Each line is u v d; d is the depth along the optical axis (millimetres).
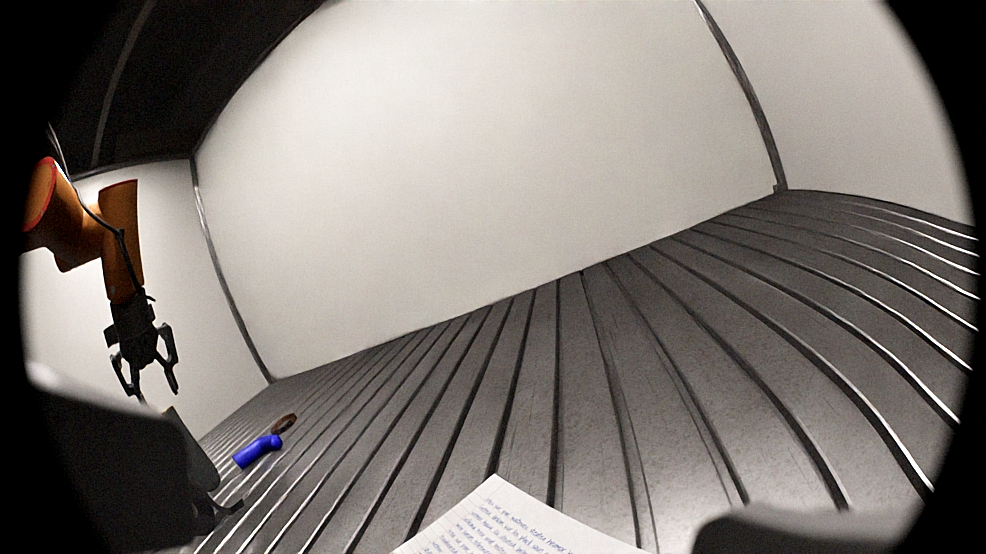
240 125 688
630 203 586
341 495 225
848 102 167
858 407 77
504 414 279
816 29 133
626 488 143
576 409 237
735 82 453
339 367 733
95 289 277
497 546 136
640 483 152
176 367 579
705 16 400
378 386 483
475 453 234
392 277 725
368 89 605
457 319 696
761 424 125
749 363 176
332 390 562
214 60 1077
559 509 160
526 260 657
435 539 153
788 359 151
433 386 400
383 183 664
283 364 904
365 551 151
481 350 455
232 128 696
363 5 535
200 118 1210
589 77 526
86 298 226
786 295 211
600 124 552
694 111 501
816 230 266
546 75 541
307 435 384
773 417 123
